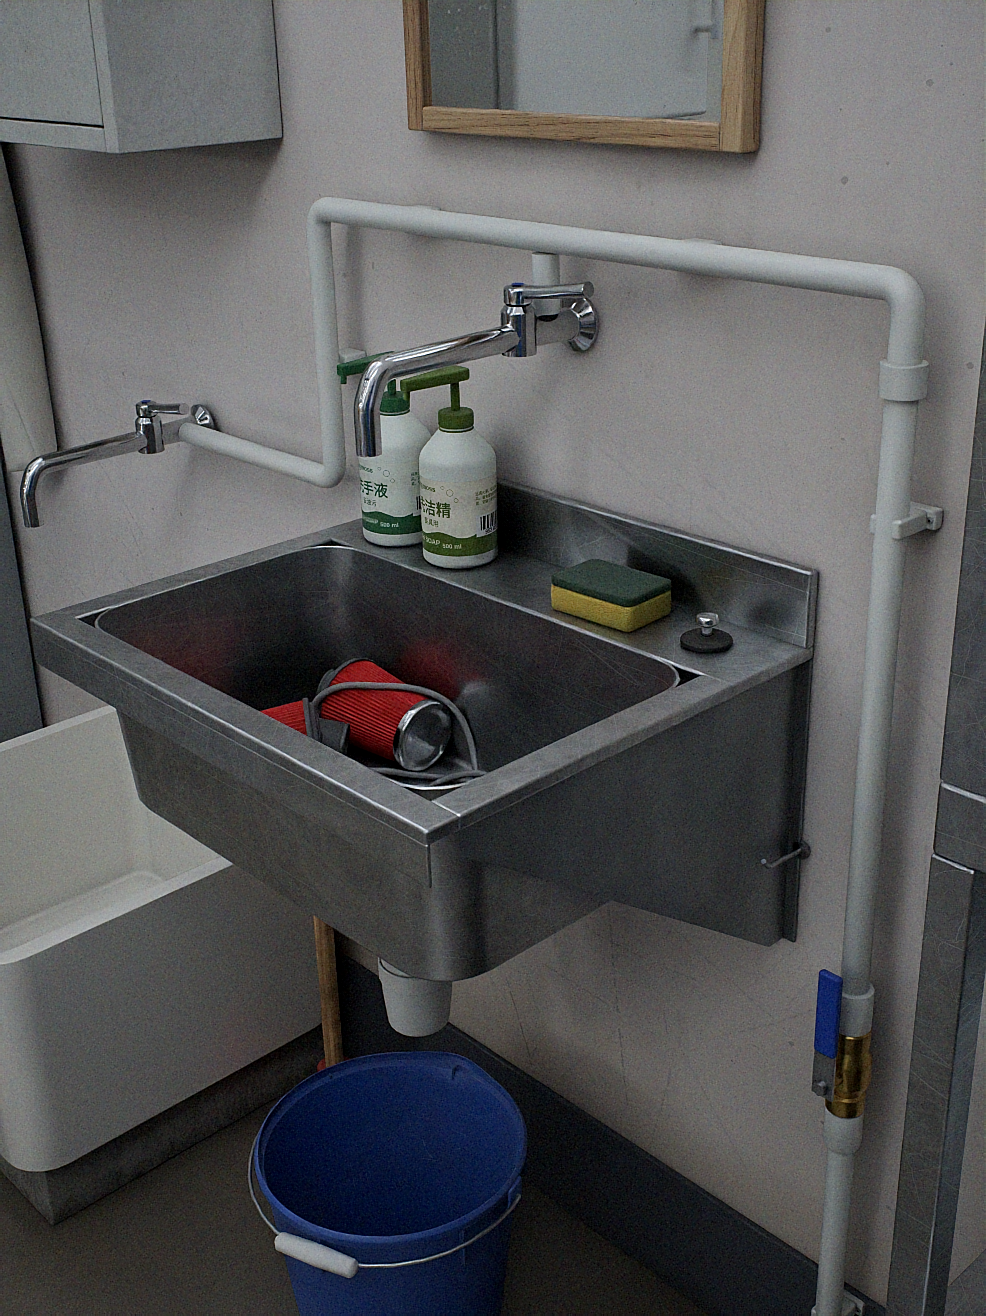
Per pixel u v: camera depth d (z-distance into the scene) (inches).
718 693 48.89
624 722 46.98
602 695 53.60
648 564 55.99
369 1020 80.96
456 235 56.10
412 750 58.89
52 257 82.67
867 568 49.57
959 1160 40.03
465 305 59.88
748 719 51.38
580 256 52.16
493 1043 73.55
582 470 57.80
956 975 37.12
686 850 50.98
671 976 62.55
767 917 55.78
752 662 50.82
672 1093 64.70
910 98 43.74
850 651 51.05
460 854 43.23
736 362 51.02
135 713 51.95
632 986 64.57
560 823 45.96
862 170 45.52
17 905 86.19
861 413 48.02
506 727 57.73
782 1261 62.16
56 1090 68.71
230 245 70.26
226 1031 74.92
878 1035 55.15
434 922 45.94
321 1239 57.98
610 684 53.19
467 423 58.13
